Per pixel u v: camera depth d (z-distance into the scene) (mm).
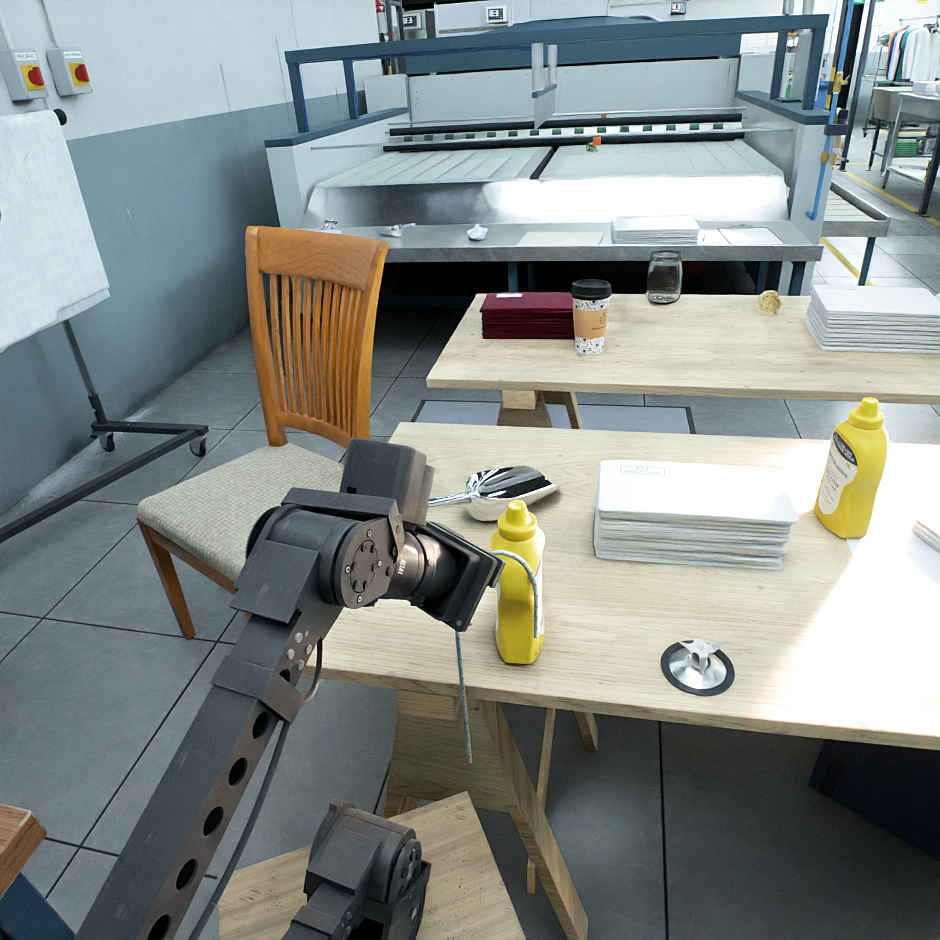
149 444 2910
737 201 3214
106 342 3010
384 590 473
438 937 670
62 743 1597
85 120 2790
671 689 709
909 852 1252
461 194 3540
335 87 5264
